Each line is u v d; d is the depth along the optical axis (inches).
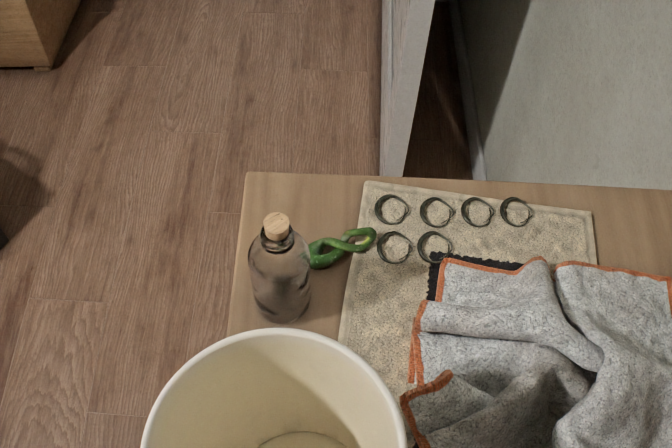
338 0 77.57
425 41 42.05
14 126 64.77
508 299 17.11
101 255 56.52
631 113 29.77
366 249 18.53
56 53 69.41
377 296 17.71
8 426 47.45
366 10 76.66
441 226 18.98
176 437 11.40
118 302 54.03
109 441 47.39
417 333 16.93
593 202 19.97
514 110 50.28
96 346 51.70
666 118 26.32
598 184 33.72
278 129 65.41
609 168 32.32
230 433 13.59
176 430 11.36
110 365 50.85
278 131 65.26
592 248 18.81
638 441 14.58
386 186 19.81
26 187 60.41
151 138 64.26
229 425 13.36
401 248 18.59
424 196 19.65
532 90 45.66
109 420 48.31
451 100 68.61
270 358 12.05
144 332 52.61
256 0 77.11
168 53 71.36
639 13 28.66
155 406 10.60
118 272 55.64
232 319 17.34
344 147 64.38
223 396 12.44
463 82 68.32
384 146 56.81
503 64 53.70
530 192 20.09
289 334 11.31
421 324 15.94
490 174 57.61
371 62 71.45
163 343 52.15
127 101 67.05
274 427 14.75
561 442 13.78
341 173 62.54
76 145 63.51
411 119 48.59
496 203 19.60
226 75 69.57
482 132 61.04
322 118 66.45
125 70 69.70
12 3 60.58
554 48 40.91
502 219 19.28
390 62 57.92
